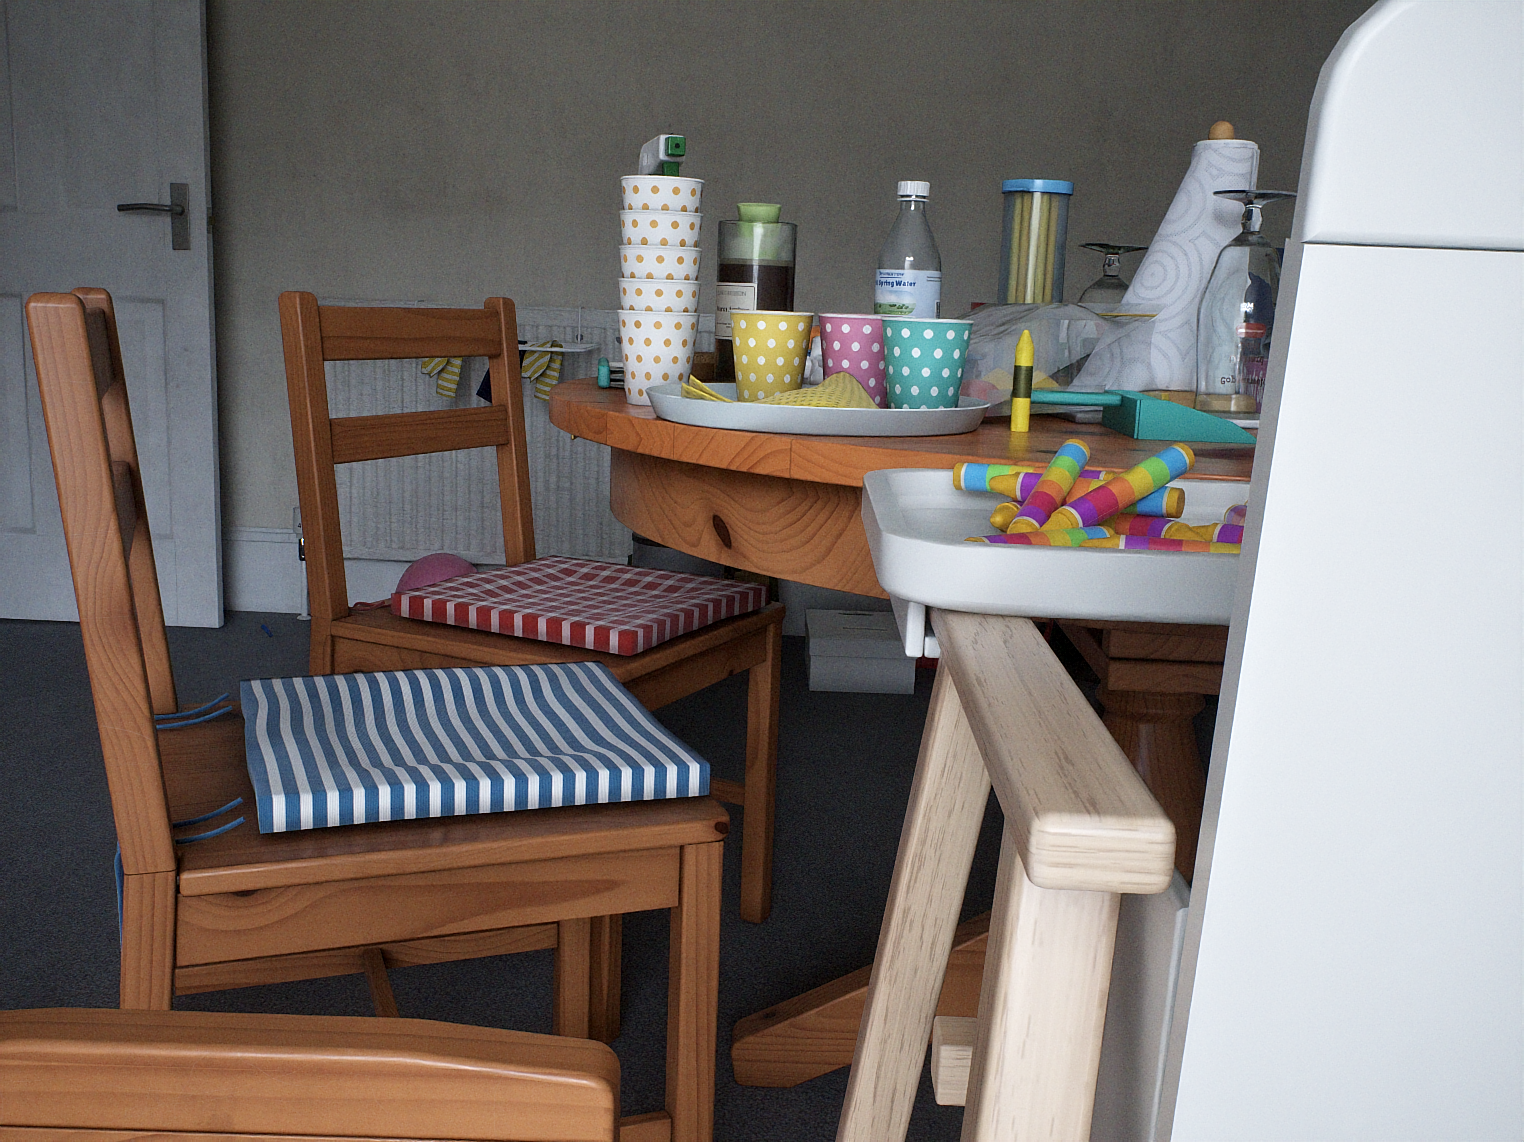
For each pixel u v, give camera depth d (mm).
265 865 1031
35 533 3549
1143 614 571
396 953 1504
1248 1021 342
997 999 389
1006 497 822
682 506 1203
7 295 3452
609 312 3575
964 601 573
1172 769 1503
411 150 3605
